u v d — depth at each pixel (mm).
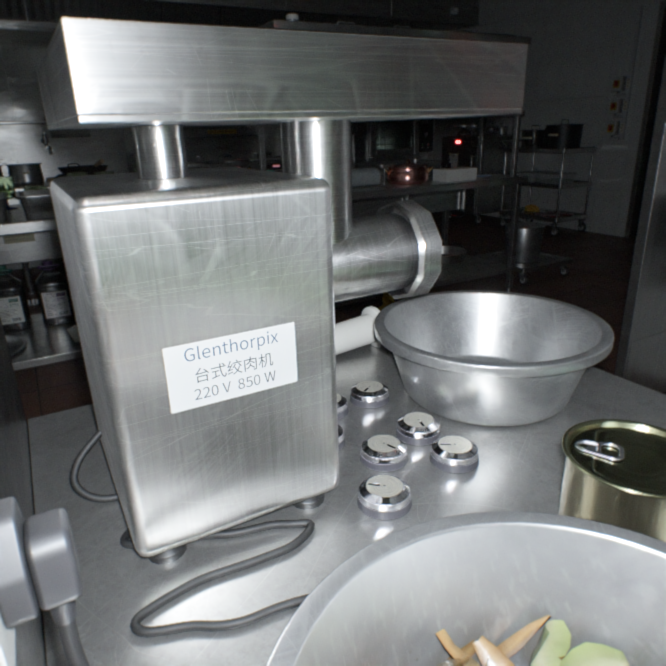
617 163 5534
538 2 5960
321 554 447
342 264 508
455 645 319
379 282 540
